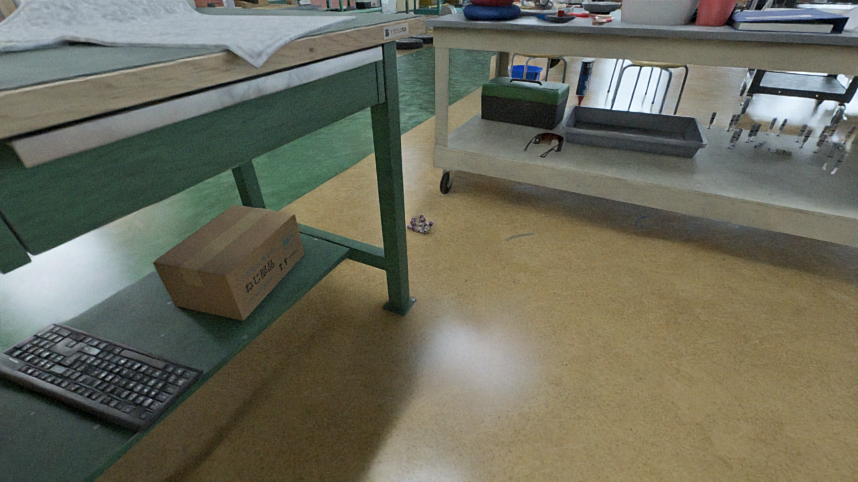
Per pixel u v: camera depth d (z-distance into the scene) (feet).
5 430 2.328
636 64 7.725
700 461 2.758
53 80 1.060
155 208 5.816
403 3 34.512
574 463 2.753
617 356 3.518
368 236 5.161
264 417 3.056
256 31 1.811
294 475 2.700
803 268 4.541
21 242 1.215
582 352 3.558
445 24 4.700
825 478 2.660
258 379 3.344
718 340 3.663
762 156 5.320
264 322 3.040
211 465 2.759
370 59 2.338
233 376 3.371
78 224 1.324
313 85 2.128
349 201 5.962
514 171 5.388
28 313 4.015
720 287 4.278
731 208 4.430
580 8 6.102
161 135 1.492
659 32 3.834
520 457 2.790
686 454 2.799
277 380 3.335
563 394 3.205
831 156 4.845
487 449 2.838
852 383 3.271
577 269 4.555
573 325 3.832
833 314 3.930
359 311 4.012
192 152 1.616
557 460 2.771
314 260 3.695
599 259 4.711
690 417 3.031
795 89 8.792
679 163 5.145
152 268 4.620
